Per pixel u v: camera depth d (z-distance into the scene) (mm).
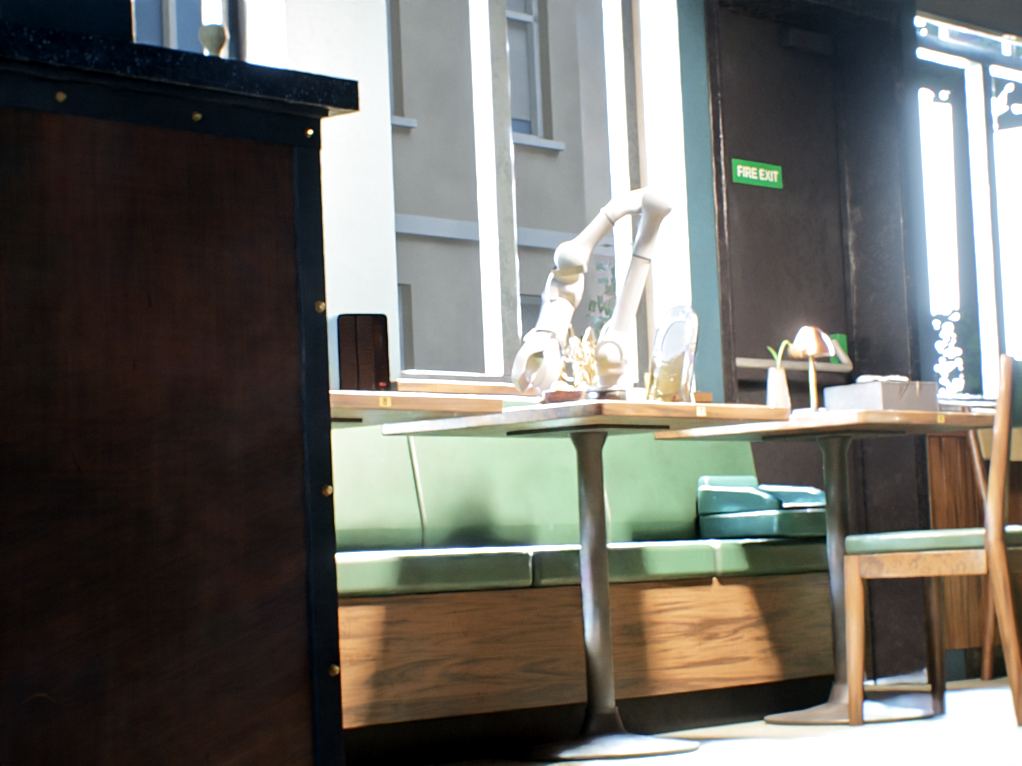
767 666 6433
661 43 7195
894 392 6340
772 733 6013
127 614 2468
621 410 5264
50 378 2420
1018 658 5874
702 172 7197
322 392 2691
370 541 5826
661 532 6668
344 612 5291
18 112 2418
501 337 6702
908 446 7942
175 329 2547
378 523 5850
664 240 7166
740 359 7461
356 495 5819
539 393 5485
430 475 6028
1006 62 8907
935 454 8027
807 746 5560
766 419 5663
